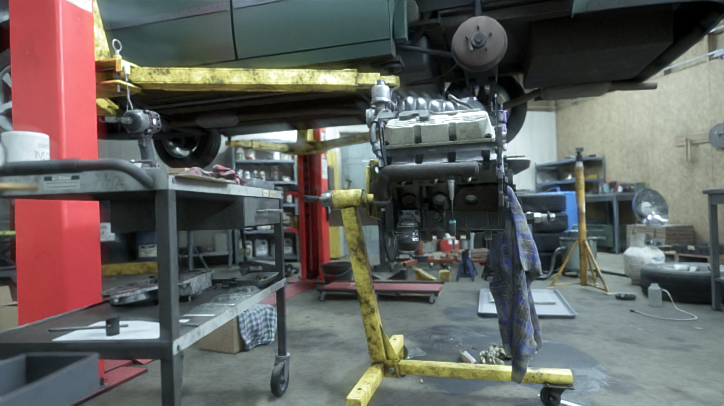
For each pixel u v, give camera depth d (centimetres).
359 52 226.7
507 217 156.4
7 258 549.5
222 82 220.5
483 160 150.2
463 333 265.1
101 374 203.4
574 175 794.7
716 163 555.9
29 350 101.7
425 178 144.2
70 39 194.3
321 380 198.8
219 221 145.6
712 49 564.0
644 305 320.8
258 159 705.0
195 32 247.3
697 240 582.2
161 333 98.9
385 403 172.9
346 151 750.3
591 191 699.0
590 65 269.3
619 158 698.5
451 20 245.0
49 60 190.3
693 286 318.8
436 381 193.1
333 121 392.3
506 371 167.1
